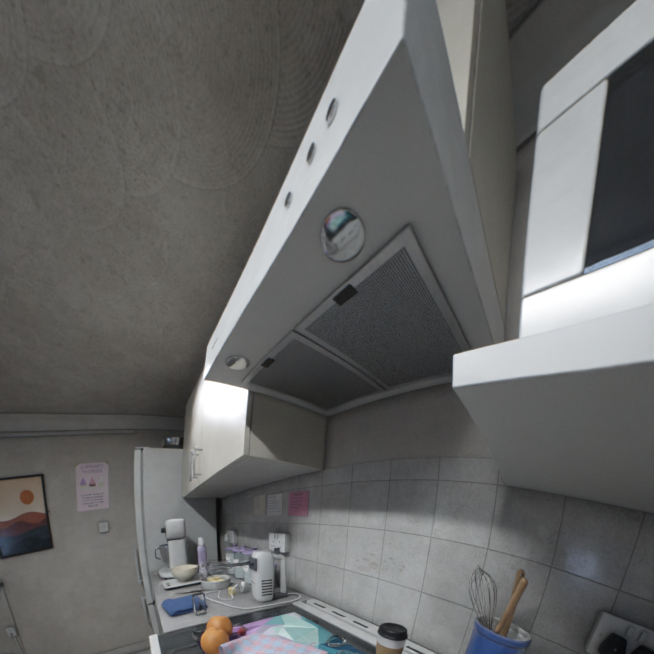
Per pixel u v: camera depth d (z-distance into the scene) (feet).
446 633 1.862
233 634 2.070
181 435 5.108
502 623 1.067
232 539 4.762
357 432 1.961
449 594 1.762
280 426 1.906
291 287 0.515
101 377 2.130
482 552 1.459
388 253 0.333
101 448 3.811
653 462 0.286
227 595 3.107
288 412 1.875
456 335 0.658
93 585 5.139
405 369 1.084
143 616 6.592
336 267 0.415
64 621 4.751
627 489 0.480
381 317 0.655
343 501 2.365
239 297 0.618
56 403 2.255
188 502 4.656
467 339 0.670
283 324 0.757
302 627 2.297
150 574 4.712
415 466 1.643
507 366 0.295
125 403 3.184
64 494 3.650
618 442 0.306
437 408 1.305
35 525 3.367
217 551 6.189
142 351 1.903
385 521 2.049
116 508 4.843
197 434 2.946
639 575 0.647
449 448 1.386
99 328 1.259
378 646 1.580
